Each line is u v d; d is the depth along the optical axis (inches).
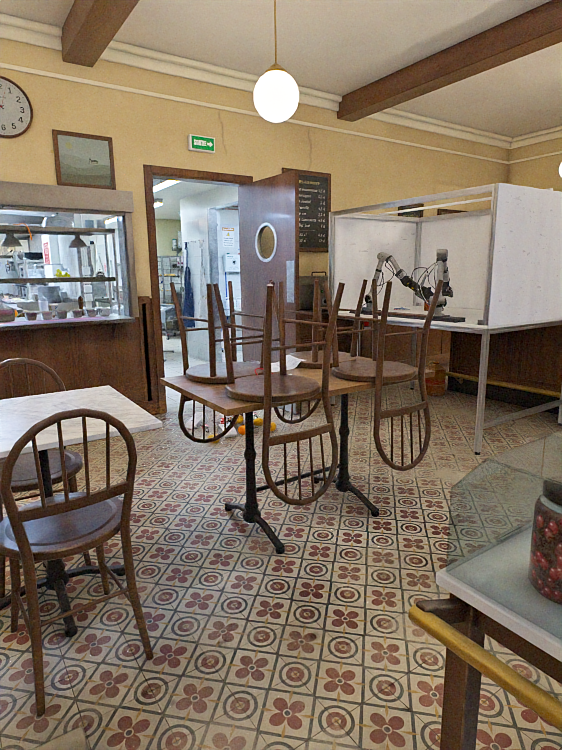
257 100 111.97
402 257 193.11
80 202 145.53
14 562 65.51
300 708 56.15
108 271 174.50
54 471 79.19
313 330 99.93
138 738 52.79
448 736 29.62
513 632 25.49
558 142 242.89
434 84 162.63
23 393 149.74
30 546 54.96
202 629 68.84
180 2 125.75
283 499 75.55
